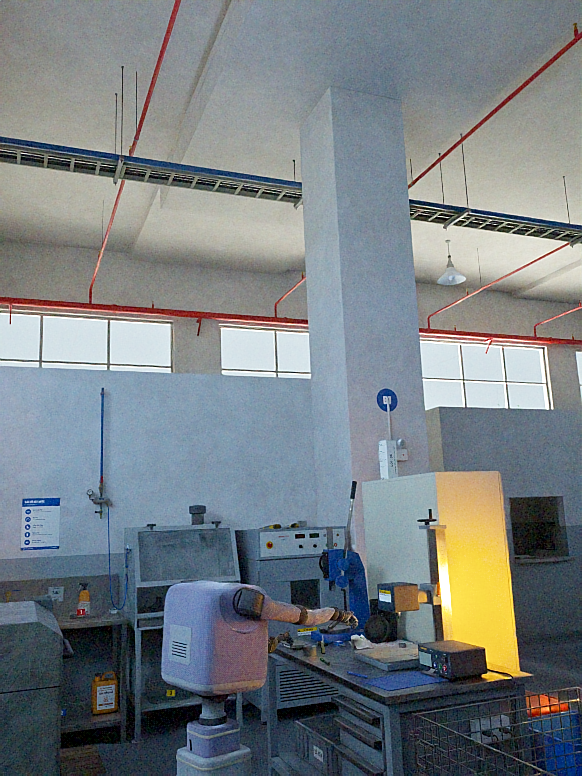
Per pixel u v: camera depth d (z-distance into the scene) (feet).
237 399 21.516
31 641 9.394
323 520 21.229
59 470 19.199
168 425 20.563
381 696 9.202
